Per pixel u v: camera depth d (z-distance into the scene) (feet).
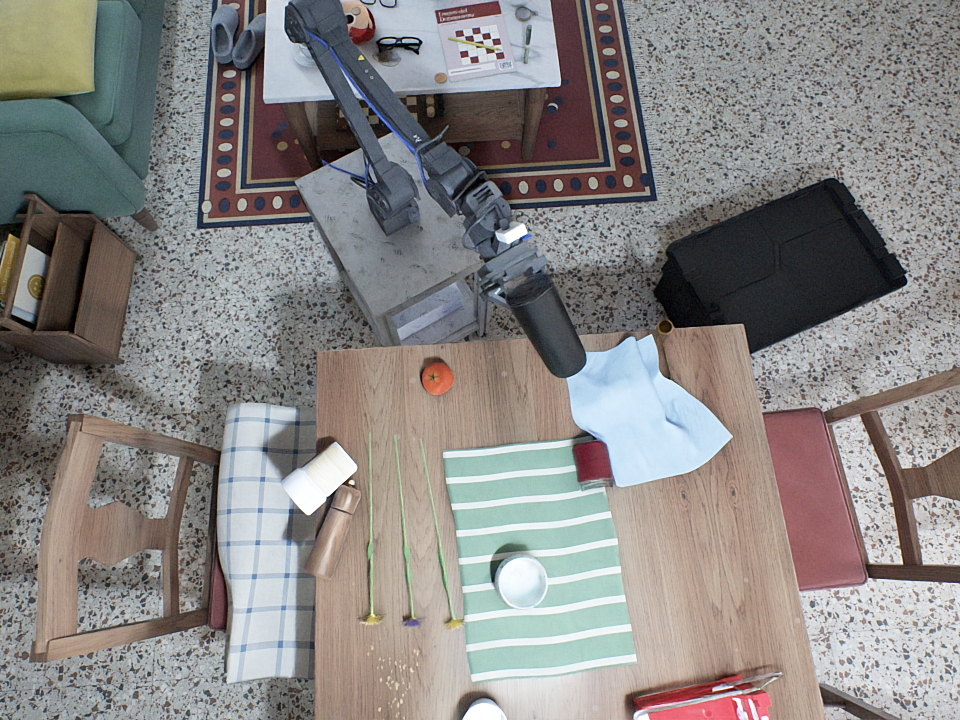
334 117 7.042
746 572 3.715
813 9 8.088
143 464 6.417
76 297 6.493
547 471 3.892
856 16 8.050
